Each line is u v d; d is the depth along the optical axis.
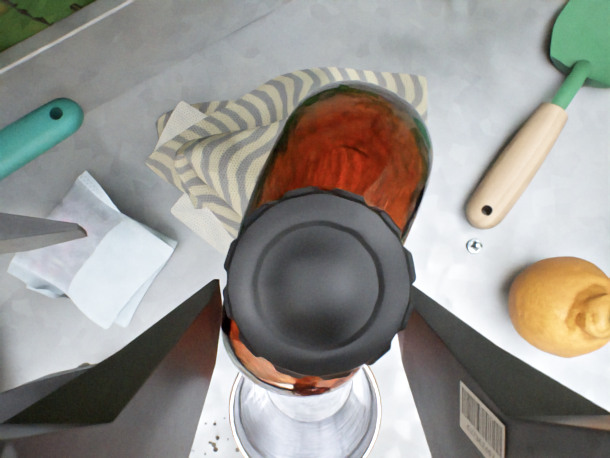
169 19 0.336
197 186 0.351
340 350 0.076
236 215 0.353
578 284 0.303
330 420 0.340
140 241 0.350
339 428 0.315
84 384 0.079
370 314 0.076
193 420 0.104
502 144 0.379
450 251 0.371
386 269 0.075
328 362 0.076
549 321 0.308
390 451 0.357
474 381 0.080
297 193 0.075
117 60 0.347
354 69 0.387
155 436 0.085
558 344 0.310
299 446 0.303
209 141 0.341
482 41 0.388
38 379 0.104
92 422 0.070
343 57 0.389
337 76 0.384
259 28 0.393
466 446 0.085
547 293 0.310
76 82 0.345
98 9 0.301
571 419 0.064
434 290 0.368
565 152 0.378
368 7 0.393
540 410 0.072
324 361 0.076
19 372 0.368
